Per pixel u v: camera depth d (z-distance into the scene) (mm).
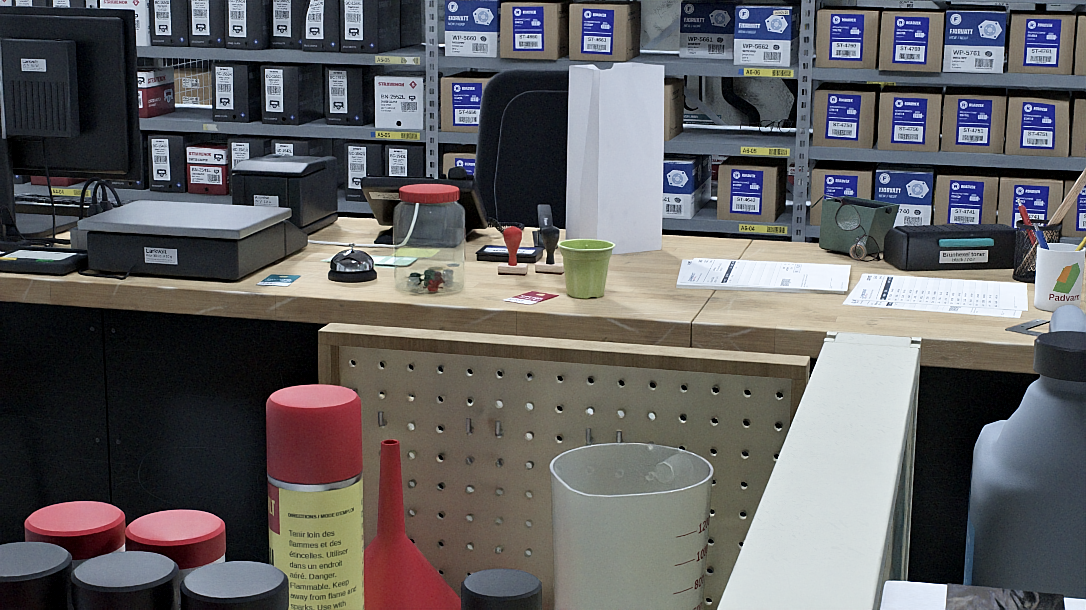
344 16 5445
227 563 915
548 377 1432
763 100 7105
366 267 2989
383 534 1351
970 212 5118
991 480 1097
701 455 1414
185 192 5707
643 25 7161
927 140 5102
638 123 3221
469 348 1416
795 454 1038
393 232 3389
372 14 5422
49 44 3251
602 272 2869
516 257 3155
